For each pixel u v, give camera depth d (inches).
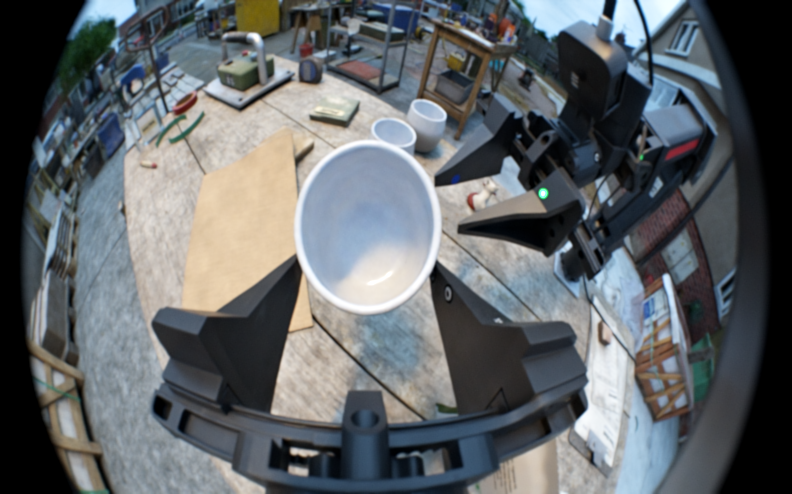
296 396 8.61
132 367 21.49
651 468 28.05
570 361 2.18
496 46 46.97
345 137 16.88
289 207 12.52
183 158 12.77
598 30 2.17
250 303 2.85
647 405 43.12
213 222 10.96
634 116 3.31
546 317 13.37
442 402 9.85
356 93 20.83
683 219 46.05
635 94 2.82
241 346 2.45
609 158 4.67
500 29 66.67
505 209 4.97
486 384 2.92
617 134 4.15
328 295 3.95
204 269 9.63
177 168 12.19
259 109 17.08
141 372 22.43
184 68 84.91
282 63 22.92
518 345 2.31
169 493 14.08
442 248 13.89
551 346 2.23
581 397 2.24
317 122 17.25
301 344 9.70
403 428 2.32
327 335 10.22
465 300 3.62
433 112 16.97
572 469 8.53
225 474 5.83
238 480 5.95
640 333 52.95
